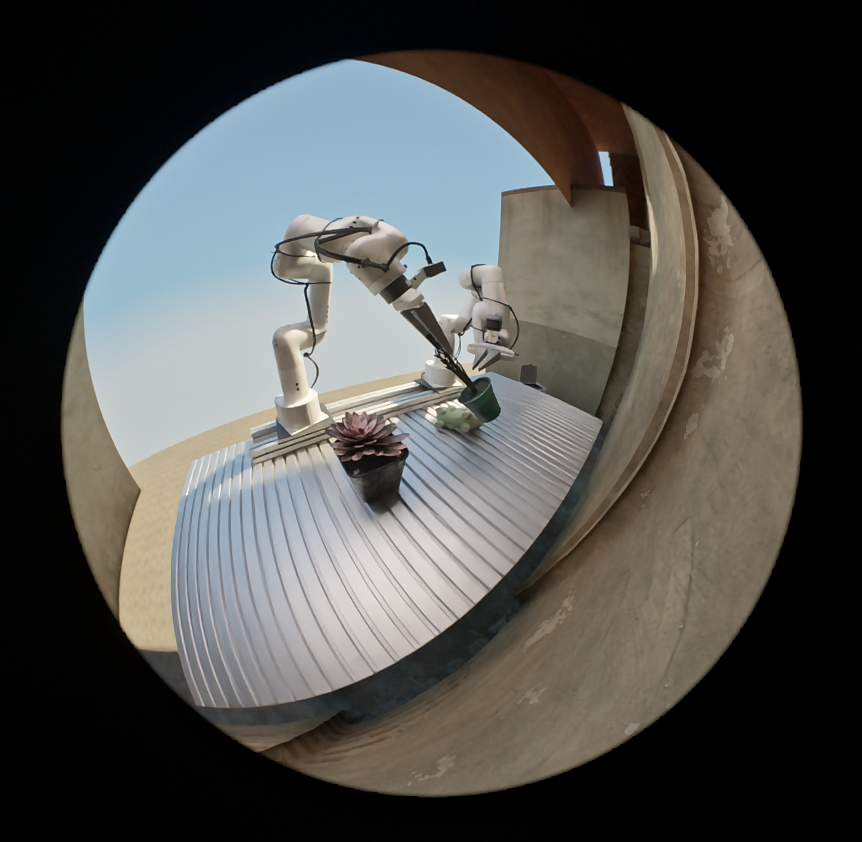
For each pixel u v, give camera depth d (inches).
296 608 7.57
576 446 23.76
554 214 55.27
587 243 52.31
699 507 3.86
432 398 31.27
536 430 26.94
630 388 46.57
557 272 70.19
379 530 14.09
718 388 4.28
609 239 43.55
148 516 19.25
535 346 94.51
